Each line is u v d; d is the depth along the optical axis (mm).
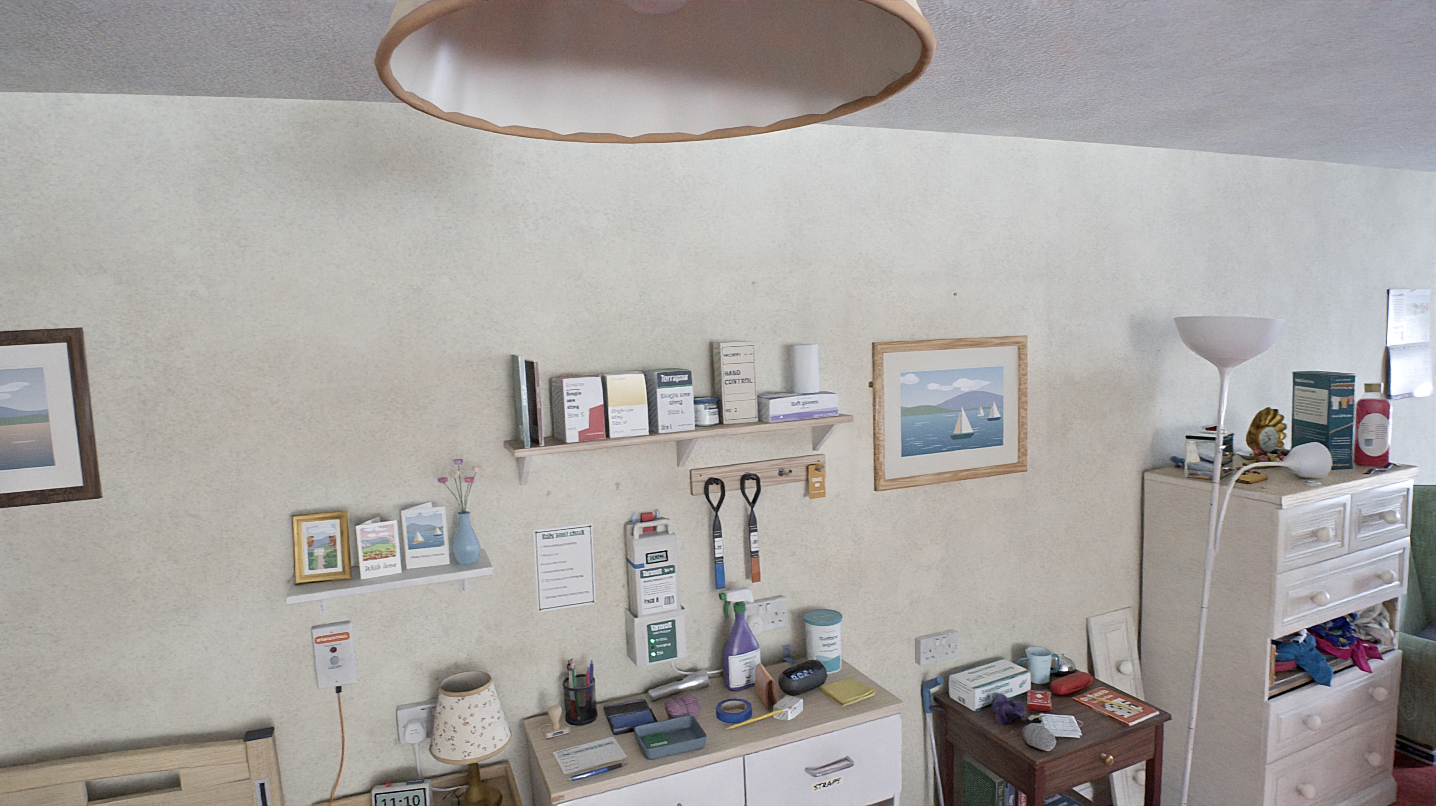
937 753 2547
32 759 1623
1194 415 2893
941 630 2514
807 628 2202
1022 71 1782
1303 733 2493
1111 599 2797
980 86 1896
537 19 592
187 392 1693
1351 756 2615
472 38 553
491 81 583
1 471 1566
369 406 1837
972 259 2455
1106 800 2850
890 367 2360
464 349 1908
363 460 1840
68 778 1555
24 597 1601
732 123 657
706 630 2203
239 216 1707
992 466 2527
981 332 2488
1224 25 1502
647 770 1752
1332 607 2500
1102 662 2732
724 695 2091
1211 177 2842
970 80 1843
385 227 1821
